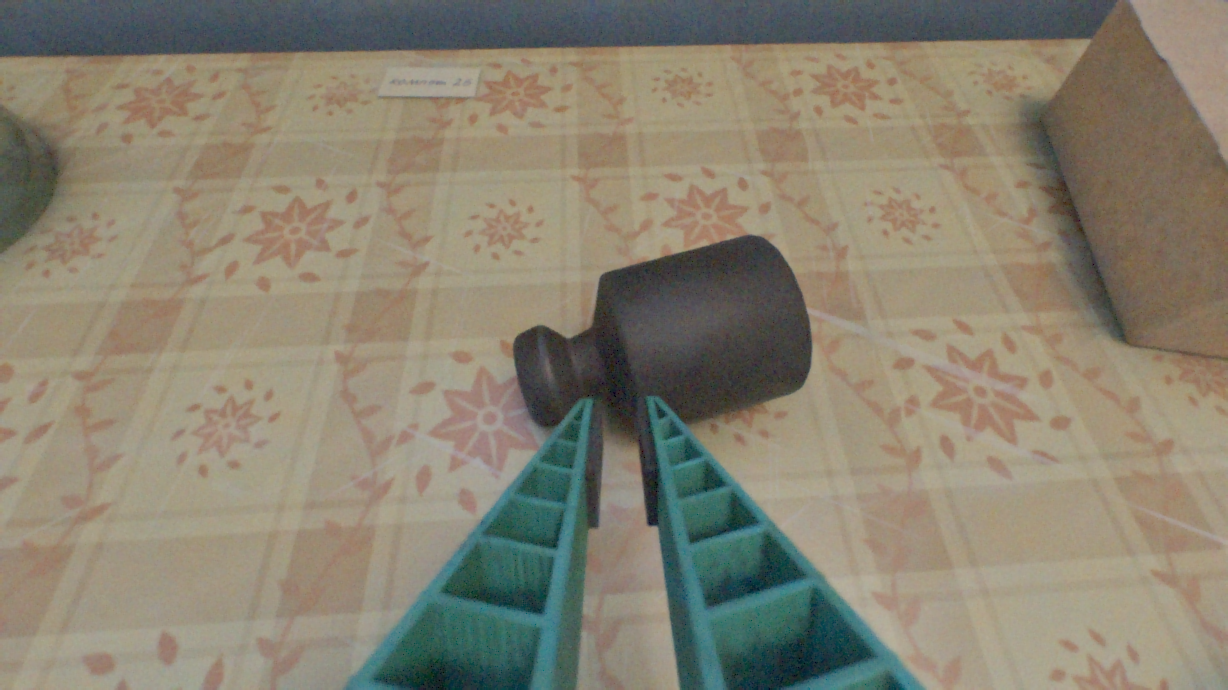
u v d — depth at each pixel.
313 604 0.139
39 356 0.175
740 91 0.256
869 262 0.203
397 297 0.190
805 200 0.219
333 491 0.154
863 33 0.300
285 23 0.273
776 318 0.127
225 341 0.179
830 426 0.168
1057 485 0.160
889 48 0.278
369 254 0.200
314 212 0.210
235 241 0.201
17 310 0.183
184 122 0.236
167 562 0.144
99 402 0.167
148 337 0.179
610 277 0.137
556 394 0.133
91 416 0.164
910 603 0.143
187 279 0.192
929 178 0.228
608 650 0.135
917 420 0.170
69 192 0.212
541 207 0.214
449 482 0.156
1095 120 0.213
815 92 0.257
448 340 0.181
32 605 0.138
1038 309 0.194
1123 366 0.182
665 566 0.069
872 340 0.185
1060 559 0.149
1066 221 0.217
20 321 0.181
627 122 0.242
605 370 0.138
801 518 0.153
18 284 0.189
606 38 0.292
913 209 0.218
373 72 0.257
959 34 0.304
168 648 0.133
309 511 0.151
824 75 0.264
